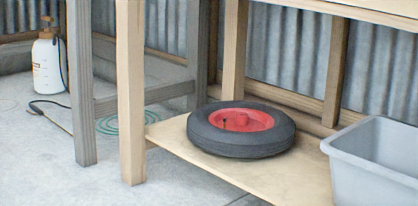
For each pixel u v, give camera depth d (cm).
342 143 109.5
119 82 137.6
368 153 120.8
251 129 138.4
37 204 131.9
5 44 236.4
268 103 177.5
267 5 174.2
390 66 142.4
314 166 127.7
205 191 145.9
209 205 138.1
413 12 70.1
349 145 112.2
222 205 138.4
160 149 173.5
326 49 159.4
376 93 147.9
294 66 171.7
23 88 234.4
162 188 146.5
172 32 217.1
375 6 75.1
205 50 183.3
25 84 241.0
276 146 128.9
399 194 92.2
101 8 256.9
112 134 183.8
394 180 89.8
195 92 186.5
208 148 129.7
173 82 179.6
